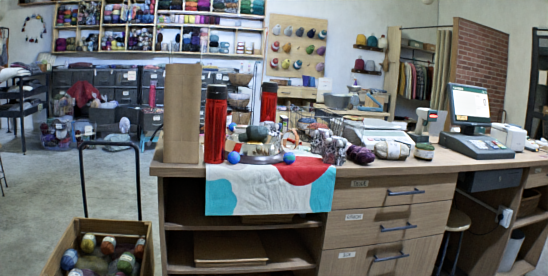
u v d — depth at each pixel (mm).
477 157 1331
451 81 4266
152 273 1595
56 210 2474
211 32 5235
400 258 1312
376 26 5865
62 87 4674
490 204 1688
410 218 1275
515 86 4239
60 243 1345
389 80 5920
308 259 1298
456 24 4075
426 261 1354
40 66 4173
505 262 1707
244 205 1089
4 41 4625
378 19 5845
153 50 4956
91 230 1631
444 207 1306
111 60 5129
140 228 1681
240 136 1285
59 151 4047
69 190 2906
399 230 1276
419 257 1338
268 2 5425
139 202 1689
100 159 3914
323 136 1277
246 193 1081
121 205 2760
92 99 4817
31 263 1713
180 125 1060
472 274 1748
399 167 1186
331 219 1197
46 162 3572
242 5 5197
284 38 5572
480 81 4309
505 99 4468
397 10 5880
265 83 1404
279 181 1094
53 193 2782
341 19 5716
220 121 1059
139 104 5313
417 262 1342
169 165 1043
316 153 1295
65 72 4643
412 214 1273
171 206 1271
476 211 1802
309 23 5597
